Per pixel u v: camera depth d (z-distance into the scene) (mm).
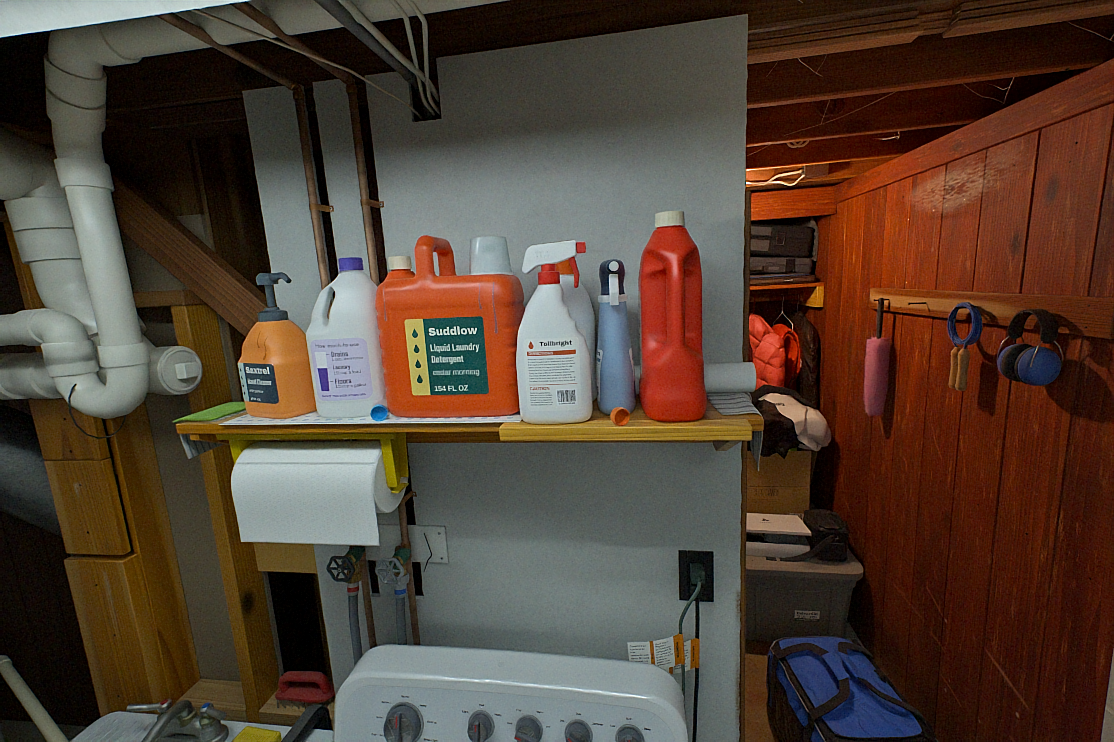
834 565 2321
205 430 894
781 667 1865
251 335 888
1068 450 1221
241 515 903
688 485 991
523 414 768
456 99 926
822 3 819
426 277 792
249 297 1116
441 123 938
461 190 955
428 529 1097
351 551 1070
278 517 891
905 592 1983
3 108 1094
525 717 893
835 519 2388
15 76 1075
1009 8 783
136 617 1255
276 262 1045
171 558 1346
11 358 1105
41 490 1395
